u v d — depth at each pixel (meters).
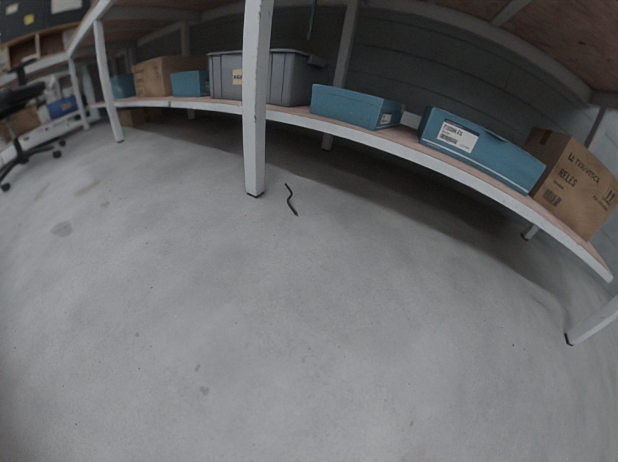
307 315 0.304
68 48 0.531
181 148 0.760
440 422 0.187
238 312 0.291
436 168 0.356
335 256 0.407
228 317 0.282
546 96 0.370
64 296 0.227
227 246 0.388
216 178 0.586
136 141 0.824
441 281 0.390
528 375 0.219
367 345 0.276
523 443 0.125
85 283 0.260
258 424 0.183
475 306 0.345
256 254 0.383
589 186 0.217
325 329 0.290
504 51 0.380
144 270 0.312
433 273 0.405
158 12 0.555
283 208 0.508
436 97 0.649
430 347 0.277
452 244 0.499
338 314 0.312
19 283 0.195
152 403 0.171
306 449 0.167
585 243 0.253
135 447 0.122
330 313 0.311
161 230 0.392
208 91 0.670
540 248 0.597
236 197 0.520
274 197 0.542
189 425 0.165
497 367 0.242
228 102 0.532
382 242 0.461
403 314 0.322
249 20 0.243
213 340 0.252
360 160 0.878
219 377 0.217
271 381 0.225
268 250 0.395
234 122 1.171
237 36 0.826
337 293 0.342
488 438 0.153
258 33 0.256
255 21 0.241
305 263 0.383
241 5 0.665
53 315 0.195
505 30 0.311
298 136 1.042
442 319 0.319
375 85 0.742
